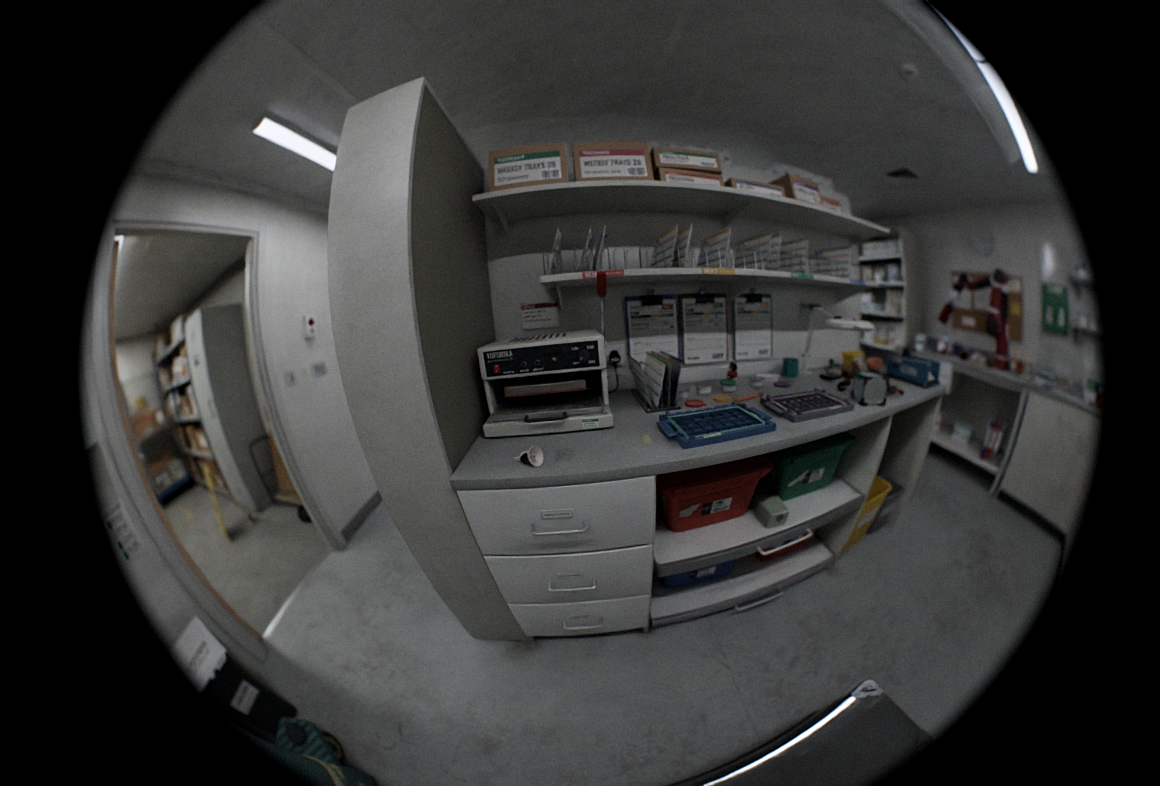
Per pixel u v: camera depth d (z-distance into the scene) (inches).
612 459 26.44
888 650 13.05
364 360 21.41
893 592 22.85
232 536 33.19
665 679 24.64
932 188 32.09
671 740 13.97
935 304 56.51
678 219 44.05
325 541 45.68
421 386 22.38
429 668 24.51
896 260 68.80
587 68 26.69
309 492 43.15
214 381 39.62
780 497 36.17
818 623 25.79
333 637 23.21
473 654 29.23
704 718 16.51
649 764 10.48
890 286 77.77
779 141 42.79
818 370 48.54
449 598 29.28
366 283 19.85
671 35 18.22
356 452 64.92
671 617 32.83
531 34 17.94
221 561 22.15
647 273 34.91
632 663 28.38
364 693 14.94
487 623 31.09
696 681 23.19
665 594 37.87
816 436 25.86
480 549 26.23
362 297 20.10
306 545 44.58
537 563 27.07
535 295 45.76
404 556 50.34
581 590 26.69
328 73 11.11
